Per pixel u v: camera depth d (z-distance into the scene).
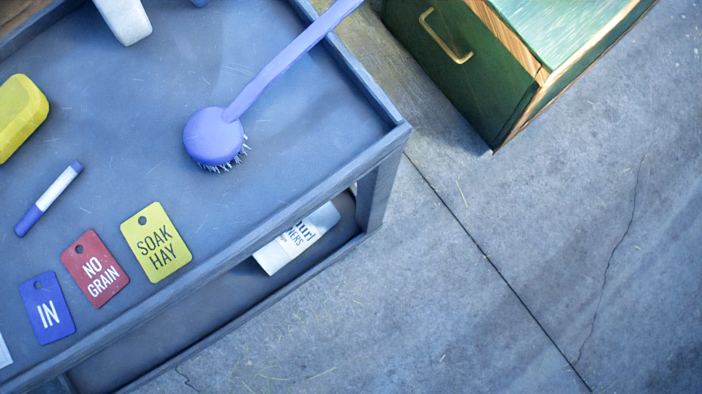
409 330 1.339
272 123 0.746
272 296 1.192
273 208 0.700
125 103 0.772
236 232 0.690
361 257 1.430
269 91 0.765
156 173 0.728
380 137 0.728
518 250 1.400
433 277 1.392
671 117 1.509
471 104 1.448
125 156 0.740
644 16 1.621
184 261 0.674
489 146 1.489
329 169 0.716
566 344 1.276
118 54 0.805
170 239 0.687
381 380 1.289
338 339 1.343
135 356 1.176
